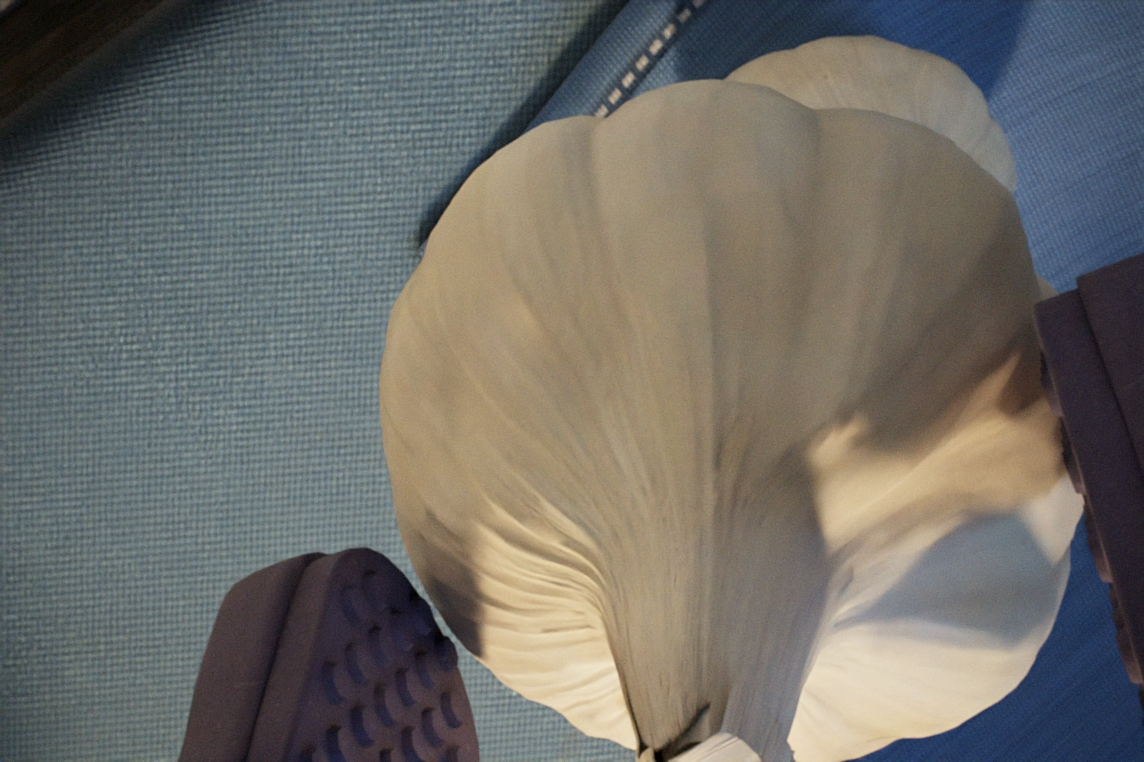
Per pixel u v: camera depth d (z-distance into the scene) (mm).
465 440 138
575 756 366
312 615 134
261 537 350
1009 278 134
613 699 143
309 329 341
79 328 337
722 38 331
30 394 340
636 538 128
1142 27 338
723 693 120
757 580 125
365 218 337
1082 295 123
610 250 130
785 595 126
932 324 127
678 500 127
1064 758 373
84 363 339
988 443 136
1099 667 369
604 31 332
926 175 132
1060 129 341
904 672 139
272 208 335
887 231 128
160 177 332
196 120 330
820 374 125
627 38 330
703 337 126
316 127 332
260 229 336
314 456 347
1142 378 113
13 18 370
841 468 126
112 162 331
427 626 148
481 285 135
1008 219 135
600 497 130
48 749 357
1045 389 119
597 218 132
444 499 140
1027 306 136
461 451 138
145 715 357
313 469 348
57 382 339
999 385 133
